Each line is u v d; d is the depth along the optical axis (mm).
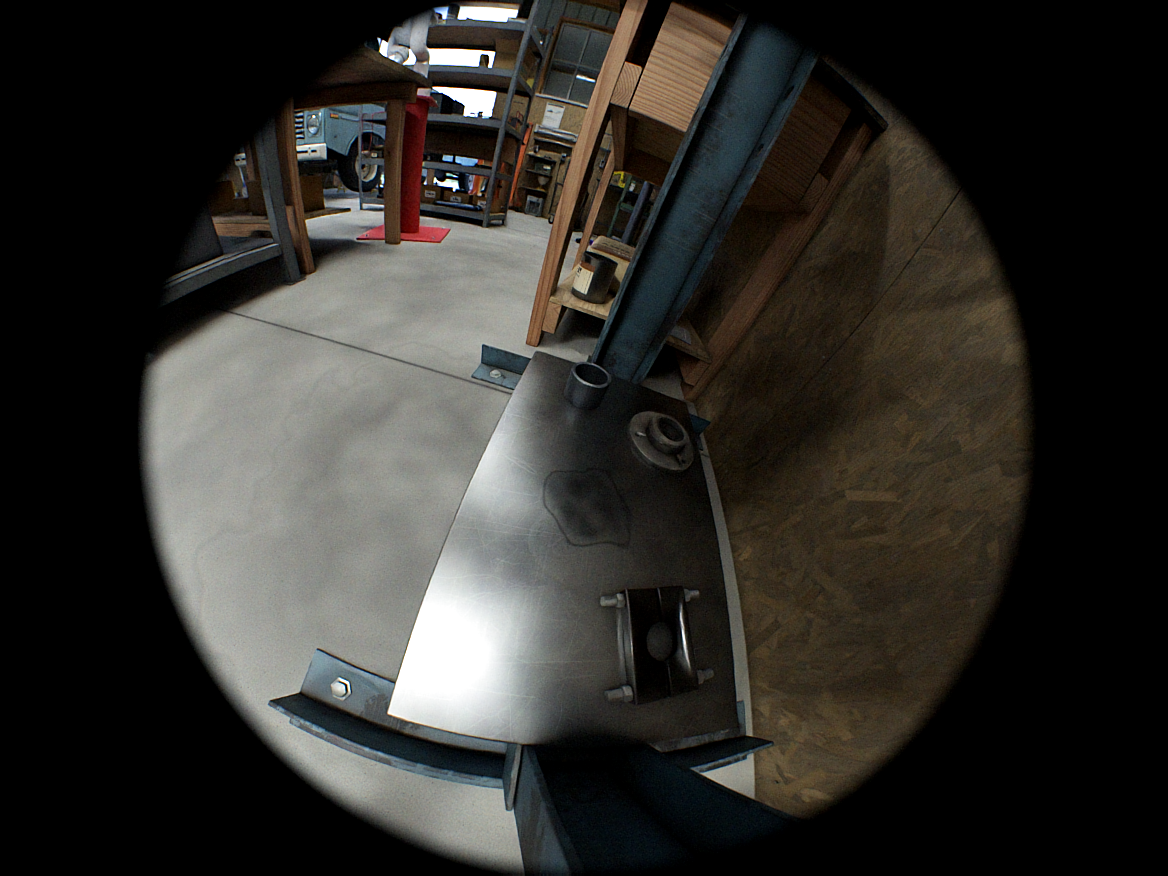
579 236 2966
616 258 712
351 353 475
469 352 611
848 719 138
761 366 527
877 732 103
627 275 372
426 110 737
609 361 547
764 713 234
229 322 372
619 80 257
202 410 236
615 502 313
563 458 333
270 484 250
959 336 144
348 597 223
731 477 538
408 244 1088
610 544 273
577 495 302
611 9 1265
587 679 175
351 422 375
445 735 164
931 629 114
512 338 714
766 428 472
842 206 312
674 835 66
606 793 118
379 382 454
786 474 393
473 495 259
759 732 221
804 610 269
